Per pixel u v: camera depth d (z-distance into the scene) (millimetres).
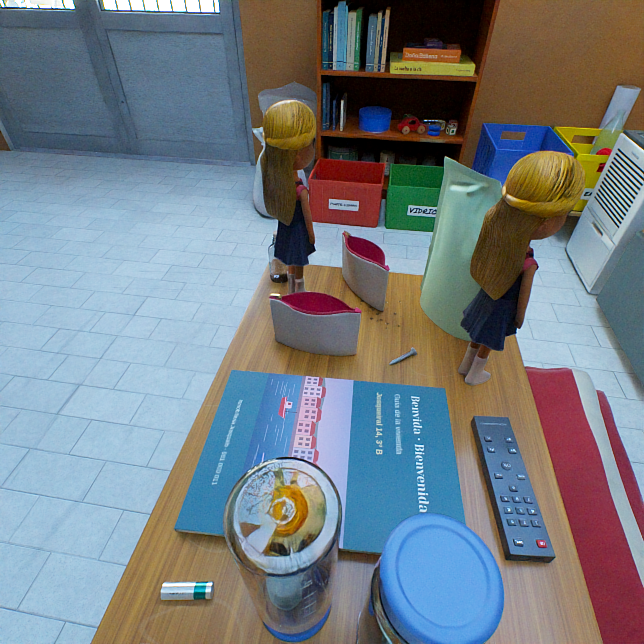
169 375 1151
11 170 2238
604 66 1739
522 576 412
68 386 1119
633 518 763
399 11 1692
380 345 657
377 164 1832
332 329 589
